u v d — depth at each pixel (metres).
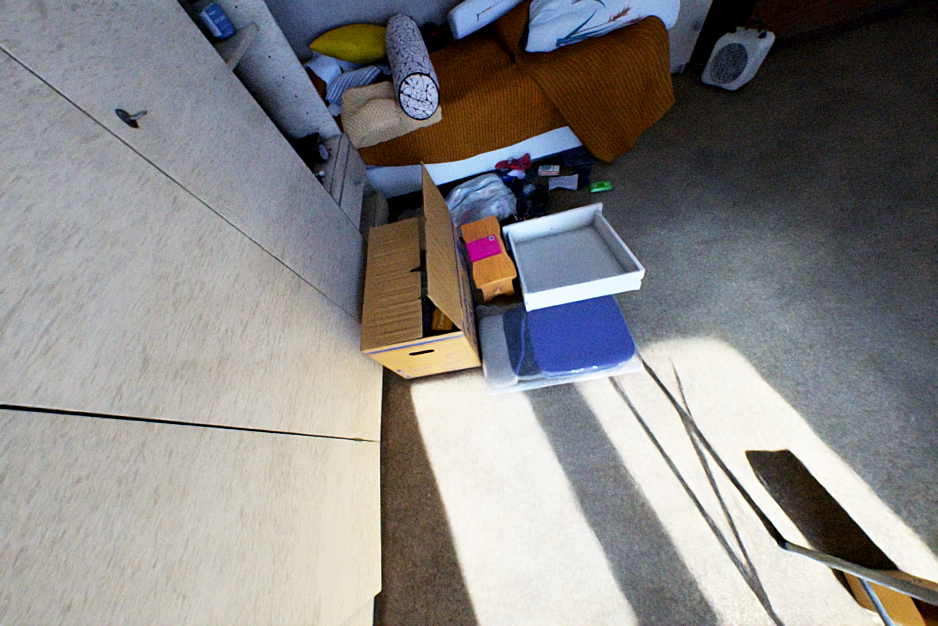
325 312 0.864
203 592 0.423
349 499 0.788
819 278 1.042
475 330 1.169
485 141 1.375
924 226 1.045
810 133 1.343
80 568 0.321
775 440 0.860
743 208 1.240
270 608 0.510
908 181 1.135
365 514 0.839
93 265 0.388
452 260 0.946
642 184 1.424
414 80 1.059
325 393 0.792
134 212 0.445
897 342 0.904
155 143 0.494
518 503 0.929
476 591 0.852
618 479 0.900
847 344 0.931
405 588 0.892
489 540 0.901
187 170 0.539
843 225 1.111
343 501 0.763
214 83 0.637
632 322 1.118
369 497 0.879
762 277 1.088
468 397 1.125
